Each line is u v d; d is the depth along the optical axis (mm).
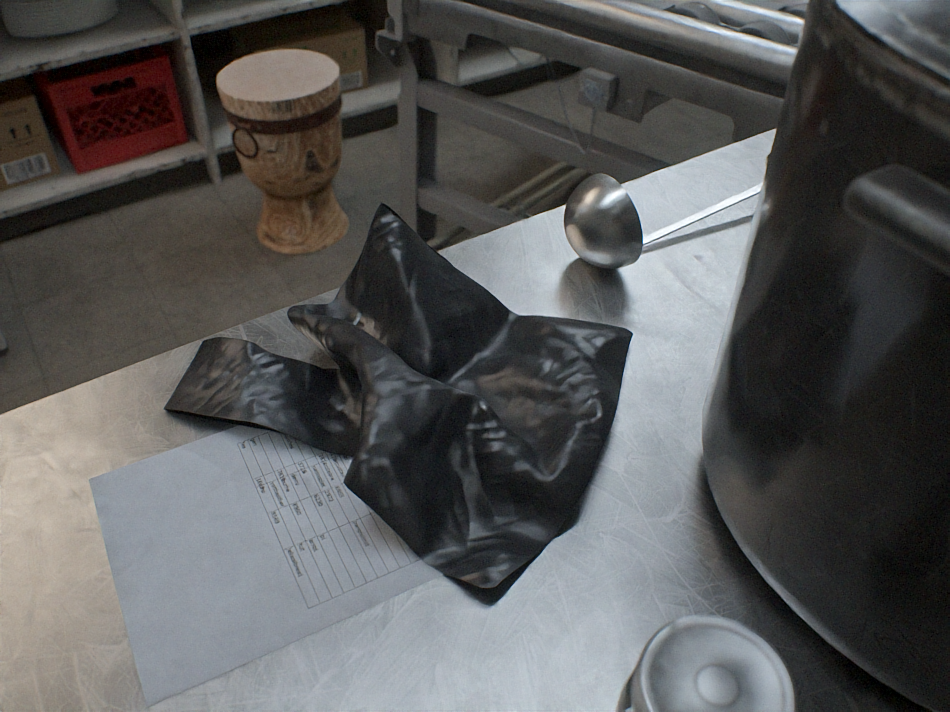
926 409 318
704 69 1430
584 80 1473
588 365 572
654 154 2624
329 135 2046
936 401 313
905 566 360
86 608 457
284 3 2306
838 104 317
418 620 454
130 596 462
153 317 2029
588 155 1658
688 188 782
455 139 2687
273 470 530
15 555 481
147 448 543
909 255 300
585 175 2526
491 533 492
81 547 486
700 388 587
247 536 493
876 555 371
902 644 384
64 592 464
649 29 1391
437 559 480
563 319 622
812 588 417
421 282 586
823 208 337
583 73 1467
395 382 491
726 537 494
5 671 428
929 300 299
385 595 465
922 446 326
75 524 498
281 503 511
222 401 547
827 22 327
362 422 480
